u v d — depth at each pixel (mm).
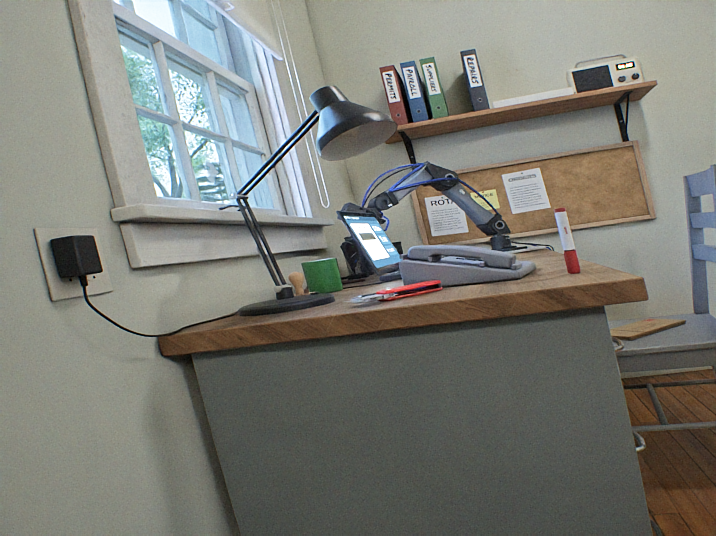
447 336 842
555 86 2367
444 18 2426
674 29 2270
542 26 2359
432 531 866
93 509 677
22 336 644
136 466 773
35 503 600
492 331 830
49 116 771
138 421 803
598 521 821
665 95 2295
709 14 2243
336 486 887
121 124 898
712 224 1441
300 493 899
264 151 1729
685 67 2274
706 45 2253
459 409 846
